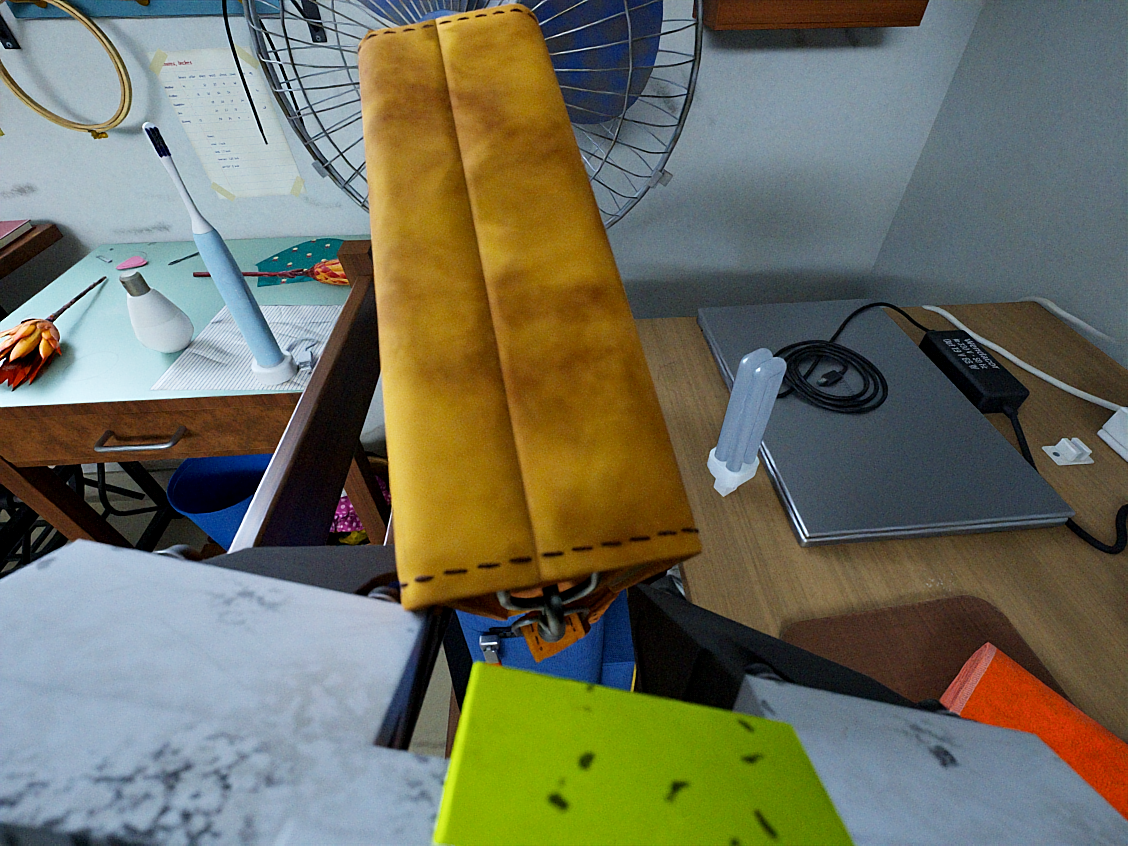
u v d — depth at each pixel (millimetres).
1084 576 400
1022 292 727
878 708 68
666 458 69
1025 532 429
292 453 330
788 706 64
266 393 610
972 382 527
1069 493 457
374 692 51
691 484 468
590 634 344
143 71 752
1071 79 646
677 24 757
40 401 602
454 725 611
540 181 86
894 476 445
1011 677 324
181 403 610
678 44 774
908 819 52
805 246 1014
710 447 501
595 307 76
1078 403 541
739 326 611
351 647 56
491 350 71
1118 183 599
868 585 396
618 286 80
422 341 71
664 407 542
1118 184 600
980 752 65
